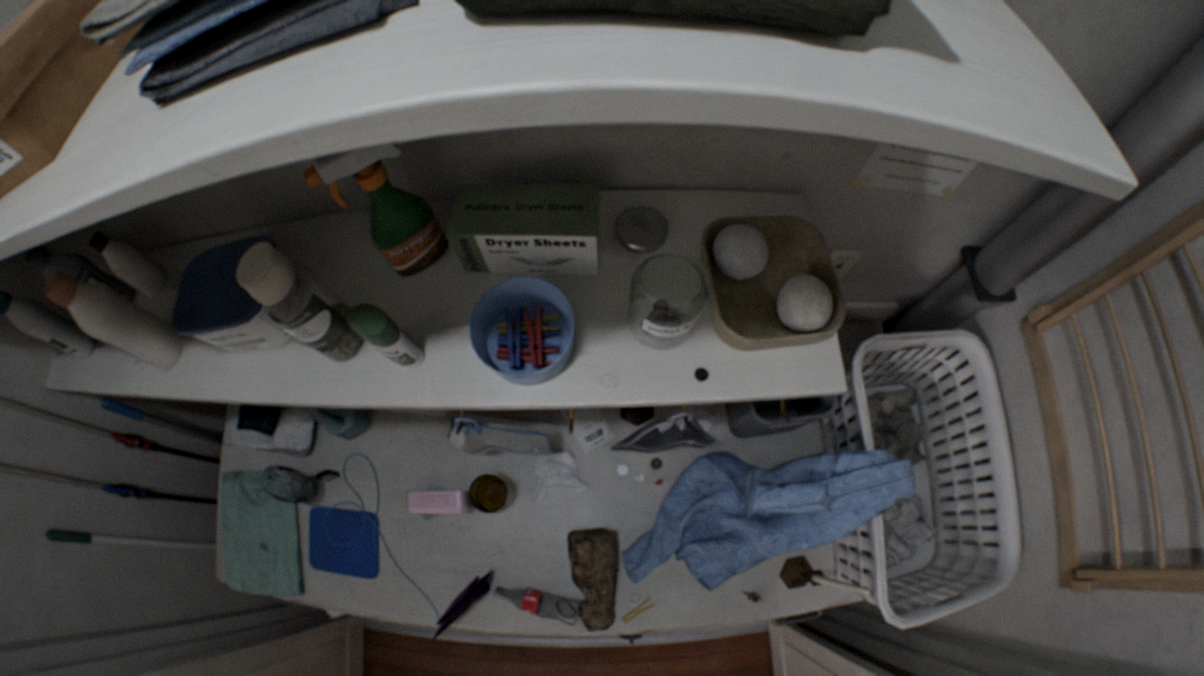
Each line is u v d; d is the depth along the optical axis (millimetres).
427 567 864
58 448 525
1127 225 409
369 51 139
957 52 150
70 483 526
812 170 582
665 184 621
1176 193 308
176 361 527
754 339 493
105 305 379
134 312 441
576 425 980
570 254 531
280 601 925
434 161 550
